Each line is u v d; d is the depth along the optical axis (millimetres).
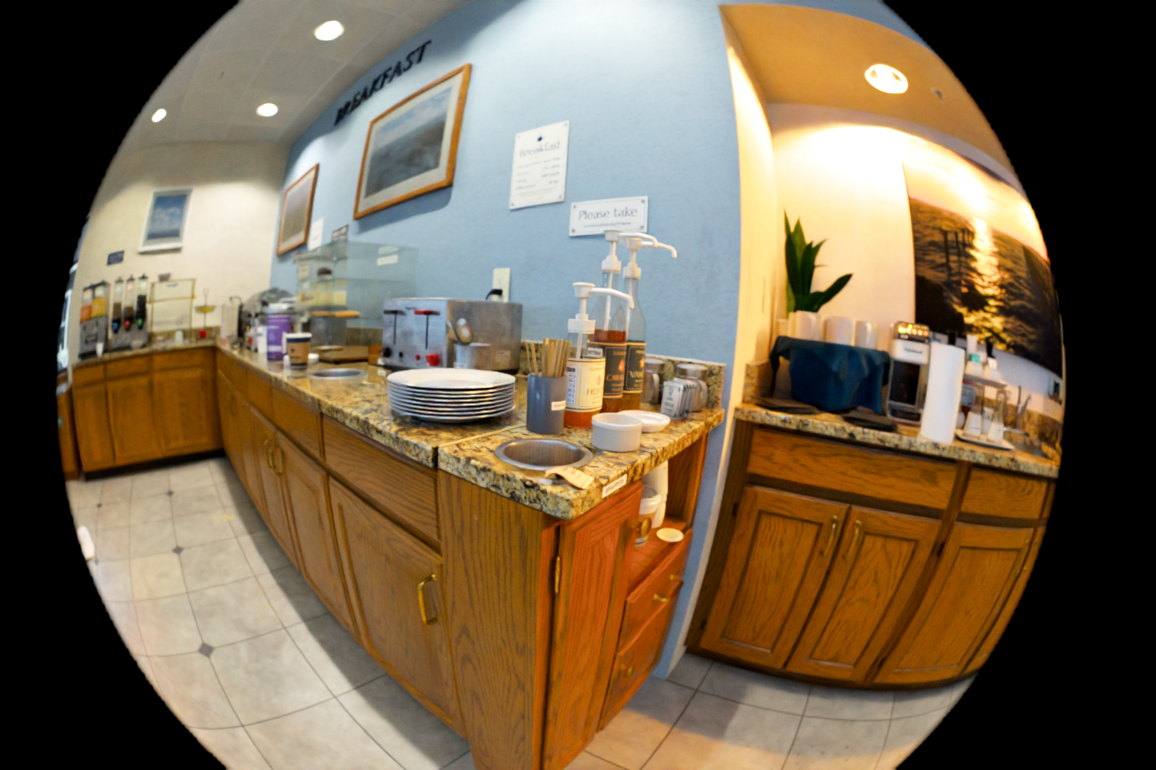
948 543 627
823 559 865
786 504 928
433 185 1440
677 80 876
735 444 1020
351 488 818
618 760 759
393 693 932
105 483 1288
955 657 495
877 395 892
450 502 546
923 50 320
